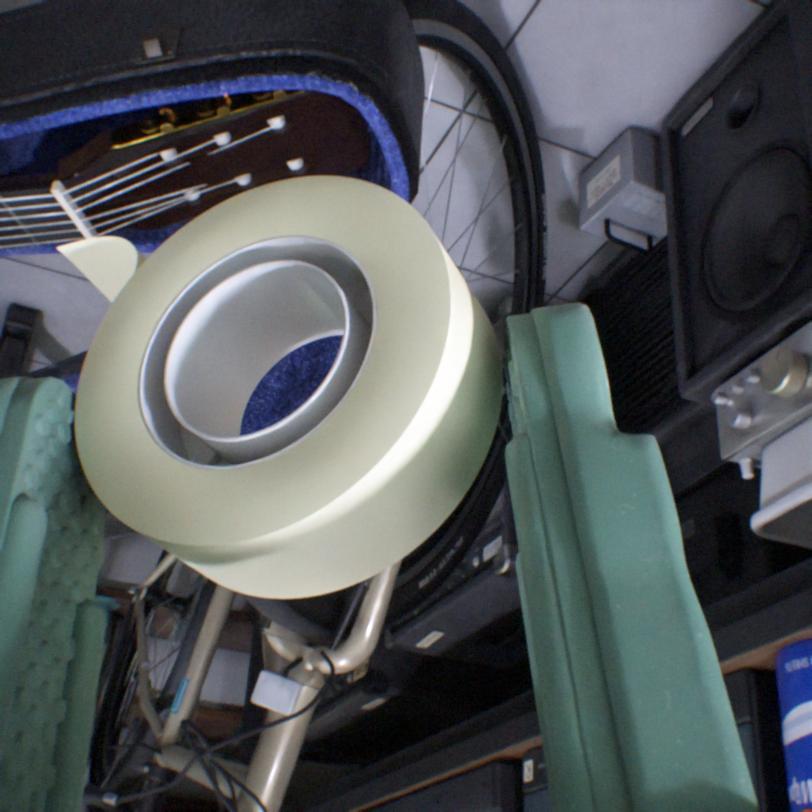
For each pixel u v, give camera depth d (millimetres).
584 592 116
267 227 158
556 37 1343
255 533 134
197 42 652
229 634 2813
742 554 1288
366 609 1195
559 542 120
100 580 2649
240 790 1183
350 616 1180
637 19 1314
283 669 1207
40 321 1937
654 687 107
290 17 648
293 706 1163
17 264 1794
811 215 1125
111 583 2657
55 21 703
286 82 635
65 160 707
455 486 145
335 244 151
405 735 2214
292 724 1185
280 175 736
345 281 160
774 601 956
